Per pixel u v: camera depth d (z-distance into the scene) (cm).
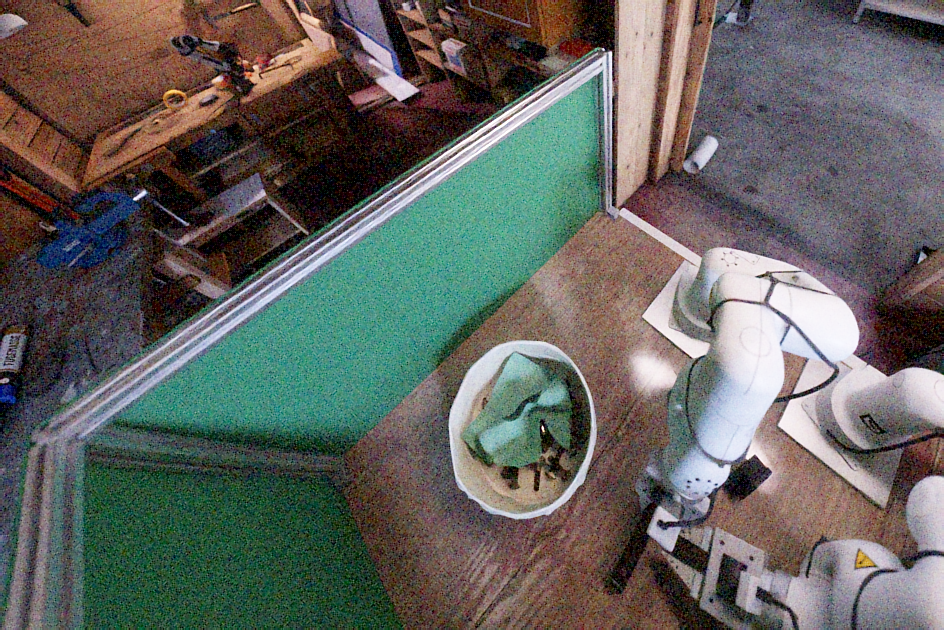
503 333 83.0
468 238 65.5
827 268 159.2
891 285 143.7
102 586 24.5
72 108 173.9
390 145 268.7
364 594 48.6
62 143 170.9
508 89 222.8
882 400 48.4
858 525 51.3
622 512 57.6
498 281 81.2
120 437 33.7
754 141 224.7
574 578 52.1
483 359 66.3
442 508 60.6
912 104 231.0
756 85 267.3
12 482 53.1
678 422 47.8
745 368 33.5
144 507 32.6
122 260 91.7
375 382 64.8
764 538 52.4
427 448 67.8
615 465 62.6
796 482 56.9
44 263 84.0
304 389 52.4
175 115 185.8
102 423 30.3
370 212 44.2
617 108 145.9
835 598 32.6
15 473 54.2
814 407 63.1
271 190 201.8
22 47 150.7
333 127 238.7
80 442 29.4
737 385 33.6
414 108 302.3
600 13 160.8
